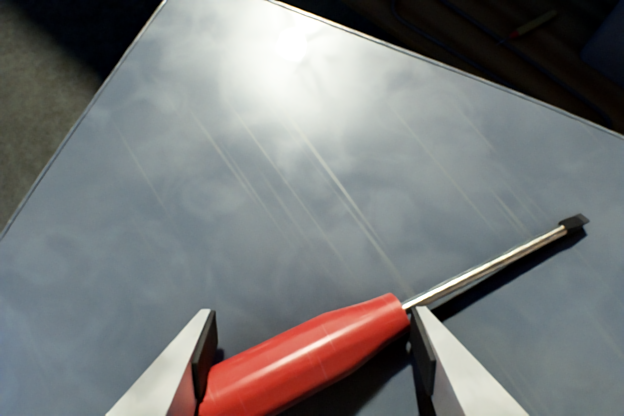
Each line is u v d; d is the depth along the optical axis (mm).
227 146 226
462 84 232
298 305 202
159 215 217
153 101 235
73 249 213
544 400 187
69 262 212
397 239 209
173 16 251
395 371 193
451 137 224
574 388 188
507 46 767
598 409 185
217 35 246
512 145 221
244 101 234
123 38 1046
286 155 224
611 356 191
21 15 1081
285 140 226
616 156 218
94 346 200
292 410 190
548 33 777
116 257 212
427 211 213
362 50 240
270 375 167
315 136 226
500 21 787
